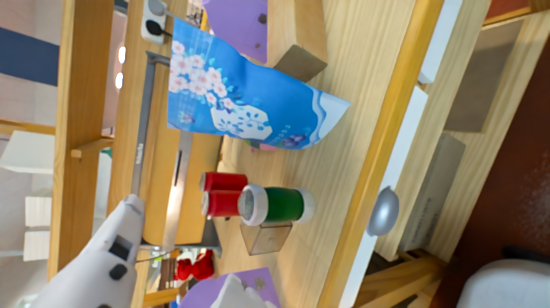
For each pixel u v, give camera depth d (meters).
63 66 0.411
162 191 0.589
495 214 0.672
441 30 0.272
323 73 0.337
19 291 2.603
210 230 0.816
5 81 2.432
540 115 0.617
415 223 0.604
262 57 0.559
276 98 0.230
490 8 0.755
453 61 0.514
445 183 0.652
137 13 0.617
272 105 0.235
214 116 0.260
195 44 0.171
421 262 0.630
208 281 0.338
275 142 0.302
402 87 0.218
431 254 0.711
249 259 0.495
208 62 0.189
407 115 0.286
